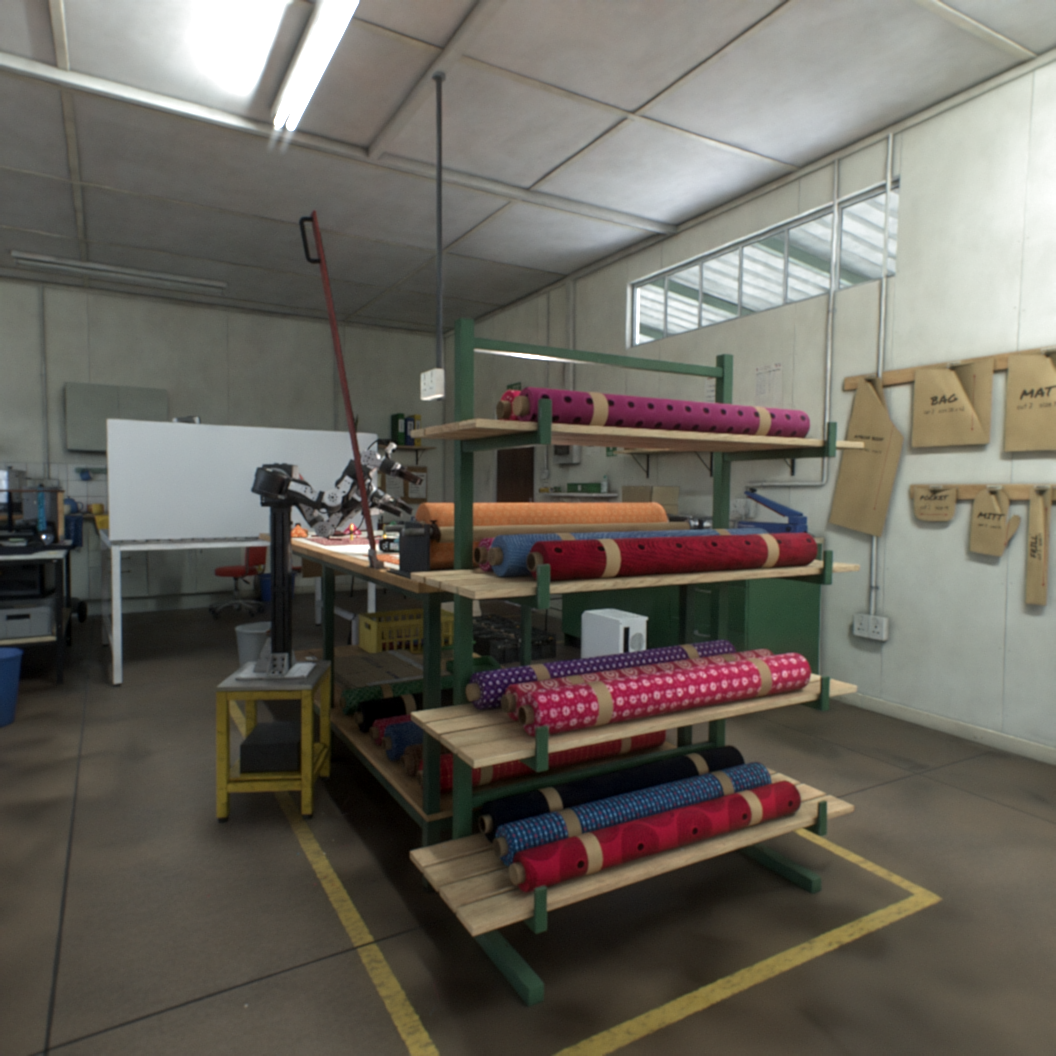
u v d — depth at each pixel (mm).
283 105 3401
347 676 3405
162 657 4928
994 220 3303
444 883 1729
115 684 4202
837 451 4006
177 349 7226
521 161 4101
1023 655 3224
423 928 1916
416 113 3598
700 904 2038
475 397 7930
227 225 5159
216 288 6547
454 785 1970
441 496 8701
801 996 1682
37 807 2638
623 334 5639
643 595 4527
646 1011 1625
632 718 1799
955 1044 1553
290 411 7786
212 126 3746
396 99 3474
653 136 3808
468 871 1778
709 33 2969
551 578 1663
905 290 3661
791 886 2138
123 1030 1570
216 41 3060
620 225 5042
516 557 1730
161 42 3077
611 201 4652
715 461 2396
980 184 3354
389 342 8295
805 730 3523
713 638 2418
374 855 2290
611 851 1769
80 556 6419
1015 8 2841
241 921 1948
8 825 2502
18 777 2908
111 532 4138
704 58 3135
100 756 3127
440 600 2051
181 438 4308
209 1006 1636
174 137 3890
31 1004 1651
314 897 2058
